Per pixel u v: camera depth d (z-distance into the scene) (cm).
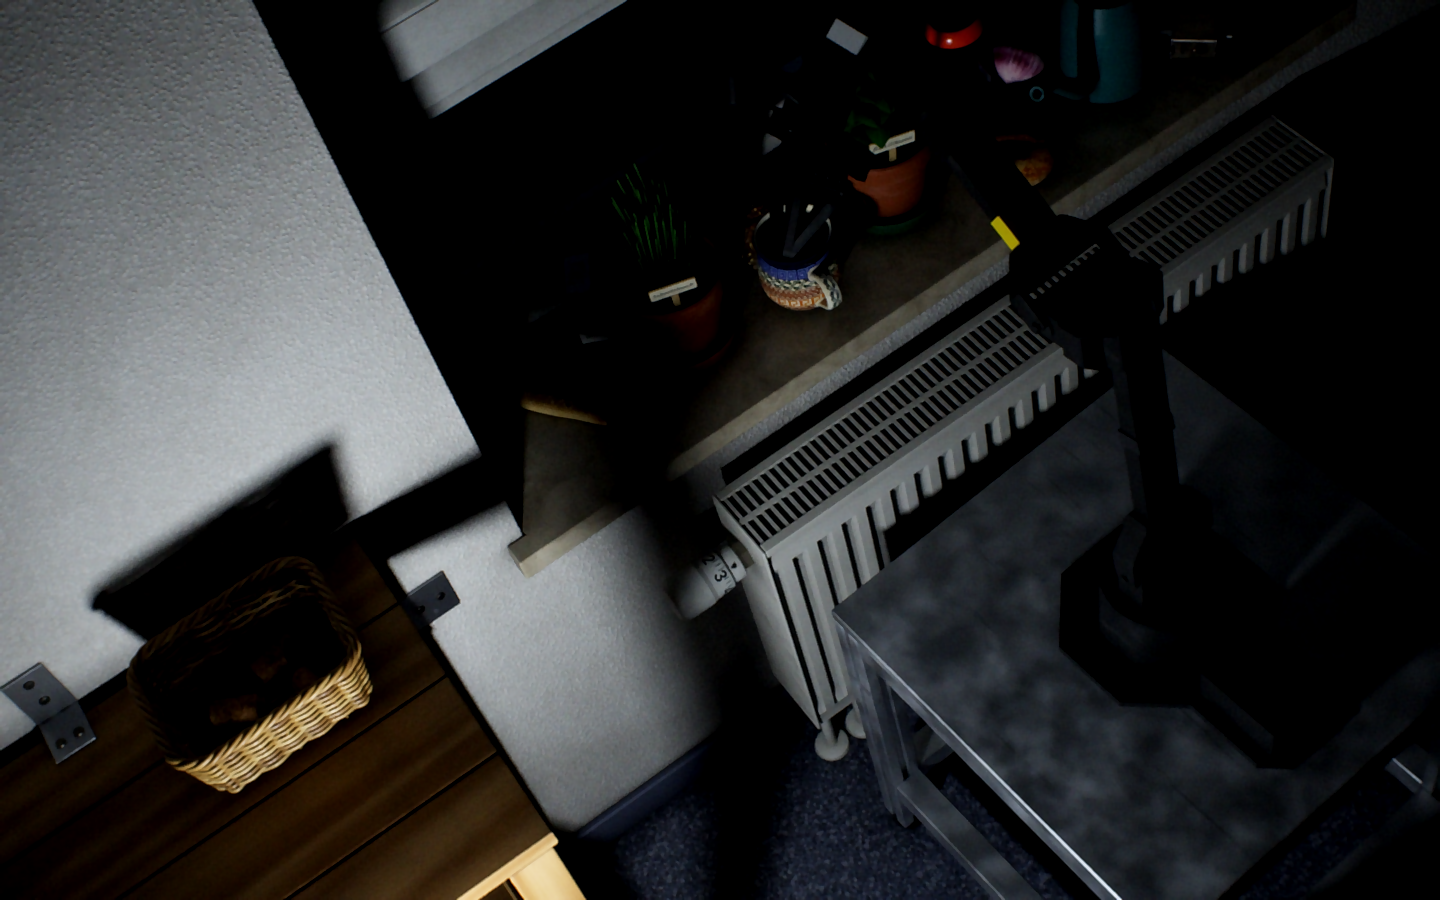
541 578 194.6
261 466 161.2
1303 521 186.8
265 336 152.2
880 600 191.0
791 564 195.9
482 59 176.7
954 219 201.4
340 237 150.2
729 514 195.0
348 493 169.7
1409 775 207.6
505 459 194.2
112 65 128.9
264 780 157.7
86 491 151.7
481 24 171.3
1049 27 215.8
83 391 145.2
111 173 134.2
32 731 165.7
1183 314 210.2
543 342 202.6
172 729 155.9
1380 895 213.9
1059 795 174.9
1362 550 183.7
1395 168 245.1
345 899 149.8
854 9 155.0
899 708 206.3
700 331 191.3
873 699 200.9
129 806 158.8
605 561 199.2
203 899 152.3
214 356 150.5
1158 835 170.8
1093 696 180.2
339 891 150.3
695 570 195.2
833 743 237.0
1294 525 186.8
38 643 159.4
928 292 196.7
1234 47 208.2
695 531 205.4
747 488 197.6
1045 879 222.7
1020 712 180.7
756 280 201.8
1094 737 177.7
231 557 166.2
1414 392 252.2
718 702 231.9
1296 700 170.1
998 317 204.1
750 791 236.9
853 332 195.0
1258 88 214.0
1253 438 193.6
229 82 135.1
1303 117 223.7
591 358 199.9
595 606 203.5
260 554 168.1
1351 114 229.8
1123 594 176.7
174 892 153.2
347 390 161.4
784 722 241.7
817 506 193.5
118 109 131.3
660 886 231.7
